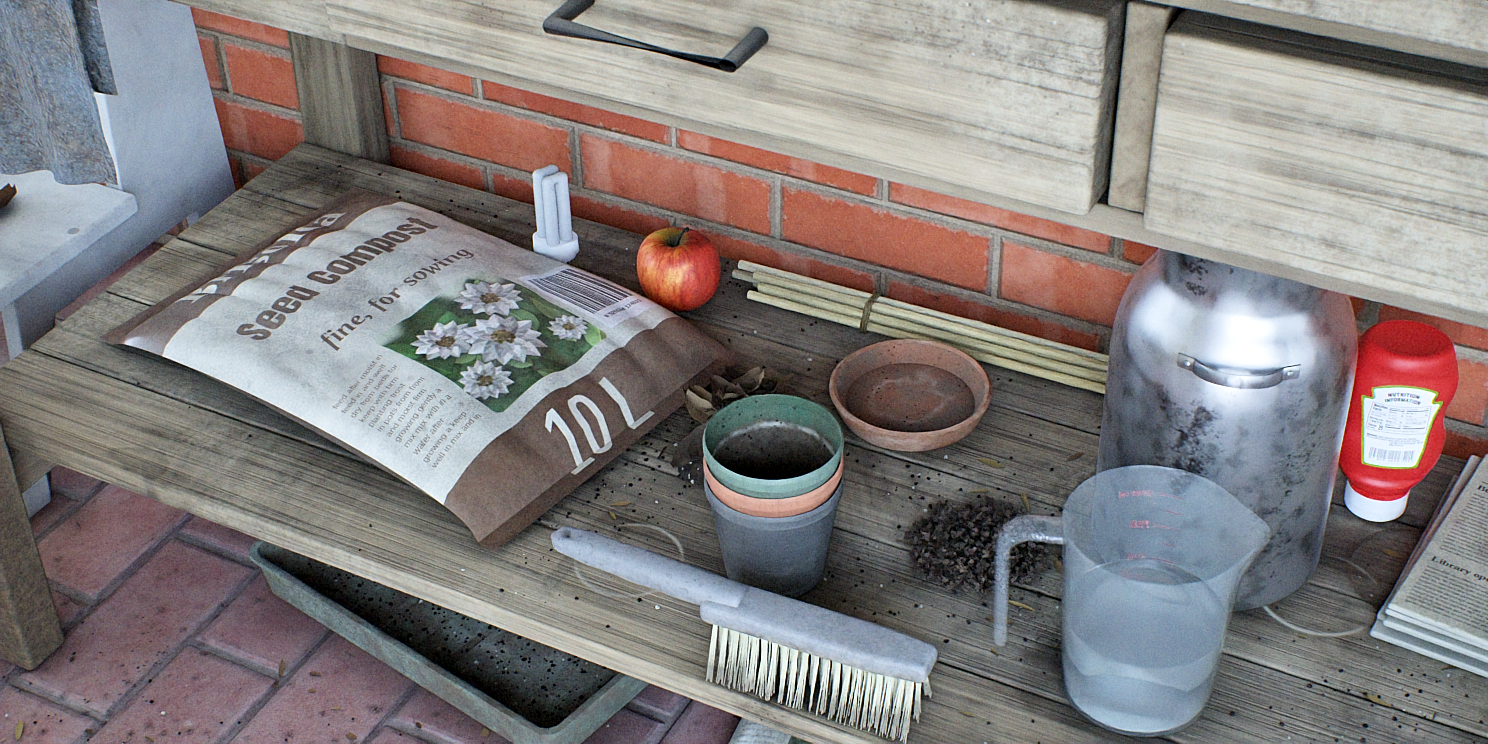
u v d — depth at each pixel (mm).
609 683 1695
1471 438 1659
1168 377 1375
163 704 1763
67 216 1916
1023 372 1707
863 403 1673
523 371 1632
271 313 1723
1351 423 1512
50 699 1775
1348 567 1513
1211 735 1386
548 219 1799
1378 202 921
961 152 1013
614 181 1950
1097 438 1640
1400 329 1486
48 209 1927
